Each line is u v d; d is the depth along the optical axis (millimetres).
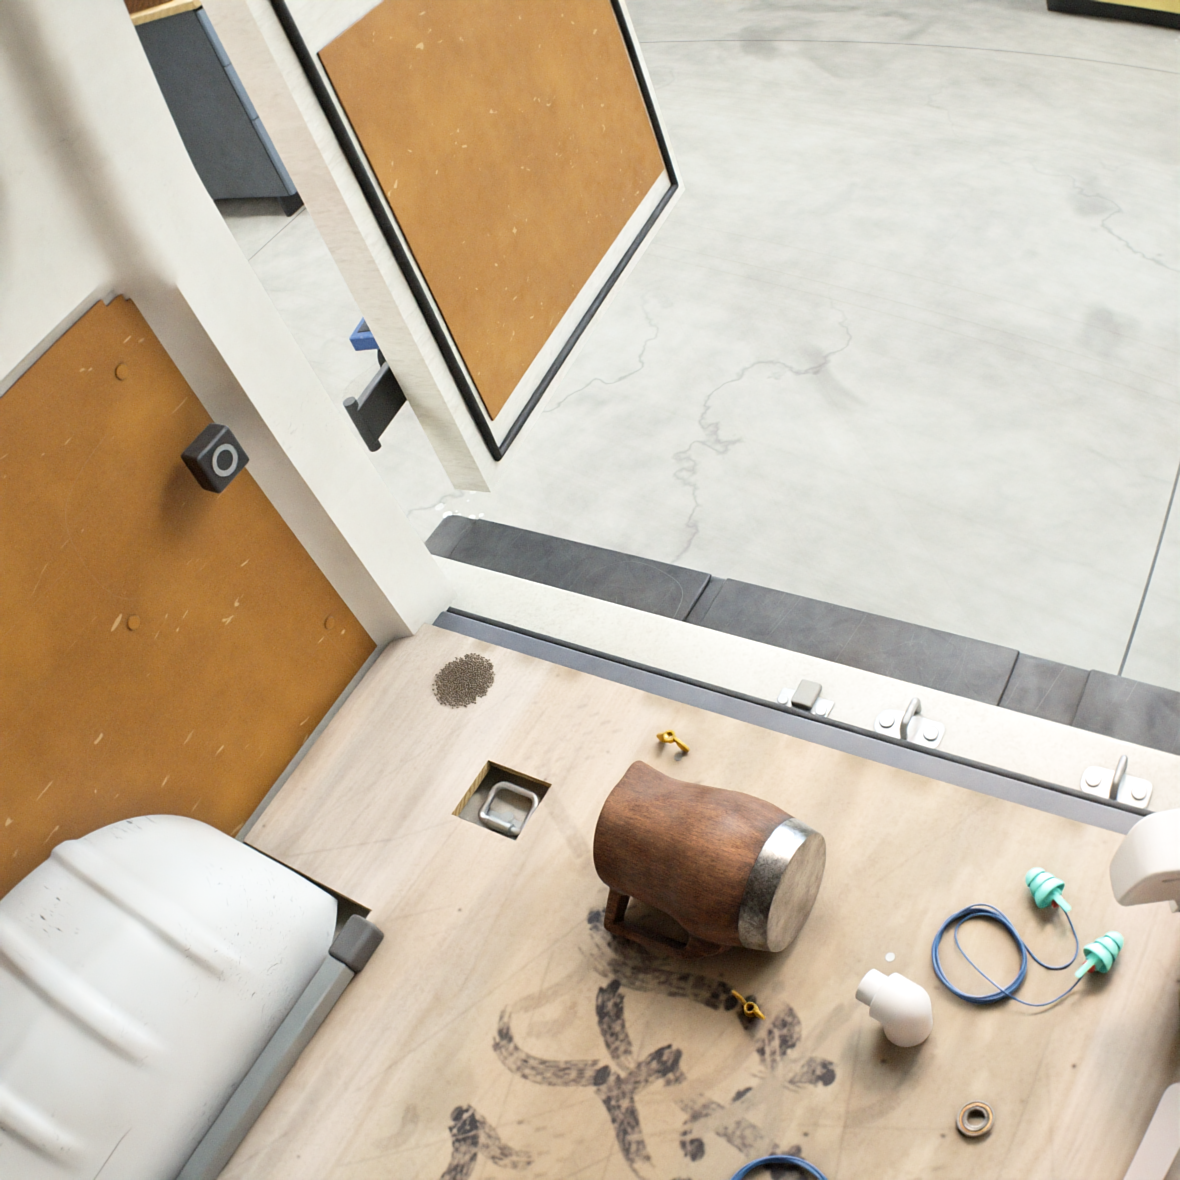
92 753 1090
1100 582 1863
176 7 3145
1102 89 2909
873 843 1027
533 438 2561
